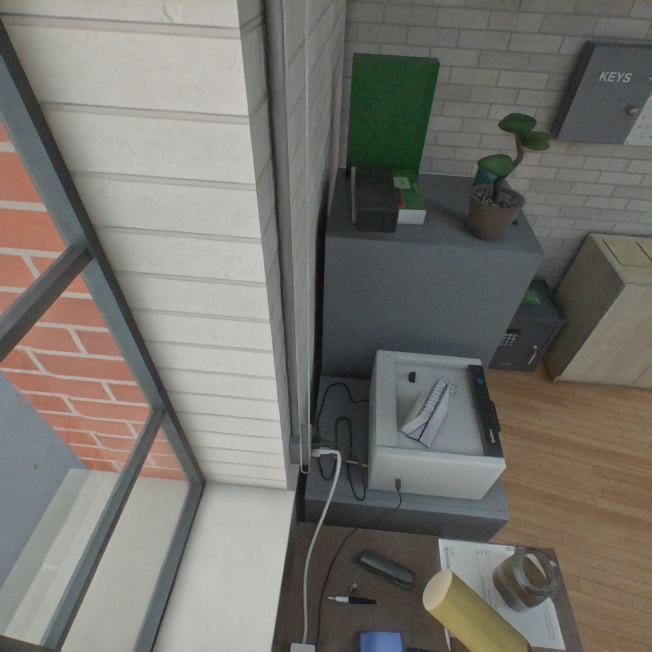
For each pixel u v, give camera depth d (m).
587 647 1.527
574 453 2.108
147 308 0.562
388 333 1.378
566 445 2.140
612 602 1.635
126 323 0.561
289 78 0.550
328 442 0.968
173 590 0.815
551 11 1.562
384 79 1.180
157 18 0.322
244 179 0.413
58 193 0.423
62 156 0.412
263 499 0.952
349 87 1.809
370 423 1.305
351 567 1.044
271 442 0.808
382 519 1.259
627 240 2.153
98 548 0.553
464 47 1.667
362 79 1.185
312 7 0.705
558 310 2.232
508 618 0.979
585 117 1.731
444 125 1.887
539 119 1.835
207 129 0.380
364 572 1.037
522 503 1.910
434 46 1.674
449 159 1.997
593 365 2.270
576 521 1.860
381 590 1.010
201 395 0.708
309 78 0.745
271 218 0.511
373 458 1.109
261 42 0.391
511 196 1.122
